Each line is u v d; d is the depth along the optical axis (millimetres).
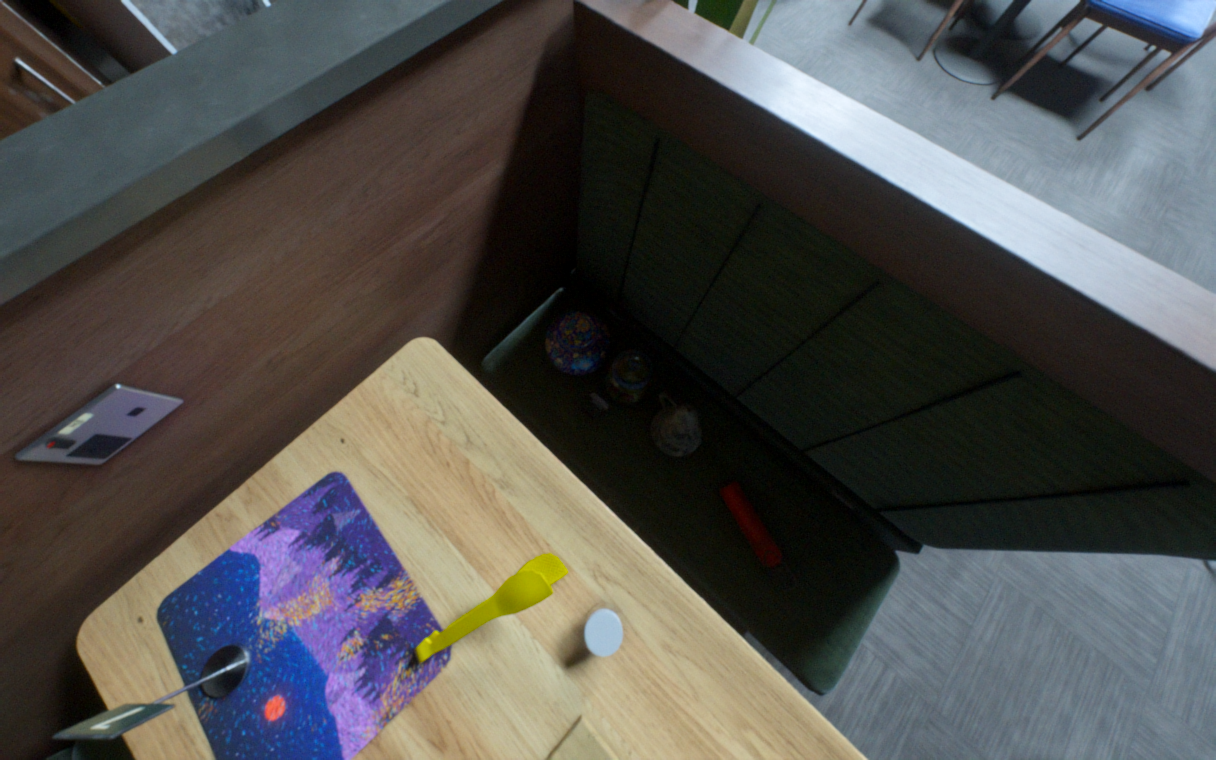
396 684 534
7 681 577
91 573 566
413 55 424
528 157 697
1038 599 1230
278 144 403
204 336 471
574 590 579
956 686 1149
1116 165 1879
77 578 554
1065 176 1851
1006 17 1928
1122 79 1939
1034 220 405
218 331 480
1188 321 365
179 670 541
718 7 583
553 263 1031
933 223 420
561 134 724
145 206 339
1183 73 2120
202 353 482
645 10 523
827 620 803
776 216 547
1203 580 1253
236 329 495
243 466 658
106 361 411
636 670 546
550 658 550
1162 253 1701
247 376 551
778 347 702
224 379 528
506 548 598
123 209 330
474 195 657
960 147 1911
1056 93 2054
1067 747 1101
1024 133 1948
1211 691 1150
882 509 812
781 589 789
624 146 647
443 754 512
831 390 683
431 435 658
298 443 651
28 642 561
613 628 520
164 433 512
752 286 651
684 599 577
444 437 657
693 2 2300
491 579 583
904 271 481
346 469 637
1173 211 1783
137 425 472
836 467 833
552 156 746
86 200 315
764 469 912
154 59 1392
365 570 583
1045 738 1108
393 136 488
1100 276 381
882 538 916
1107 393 421
